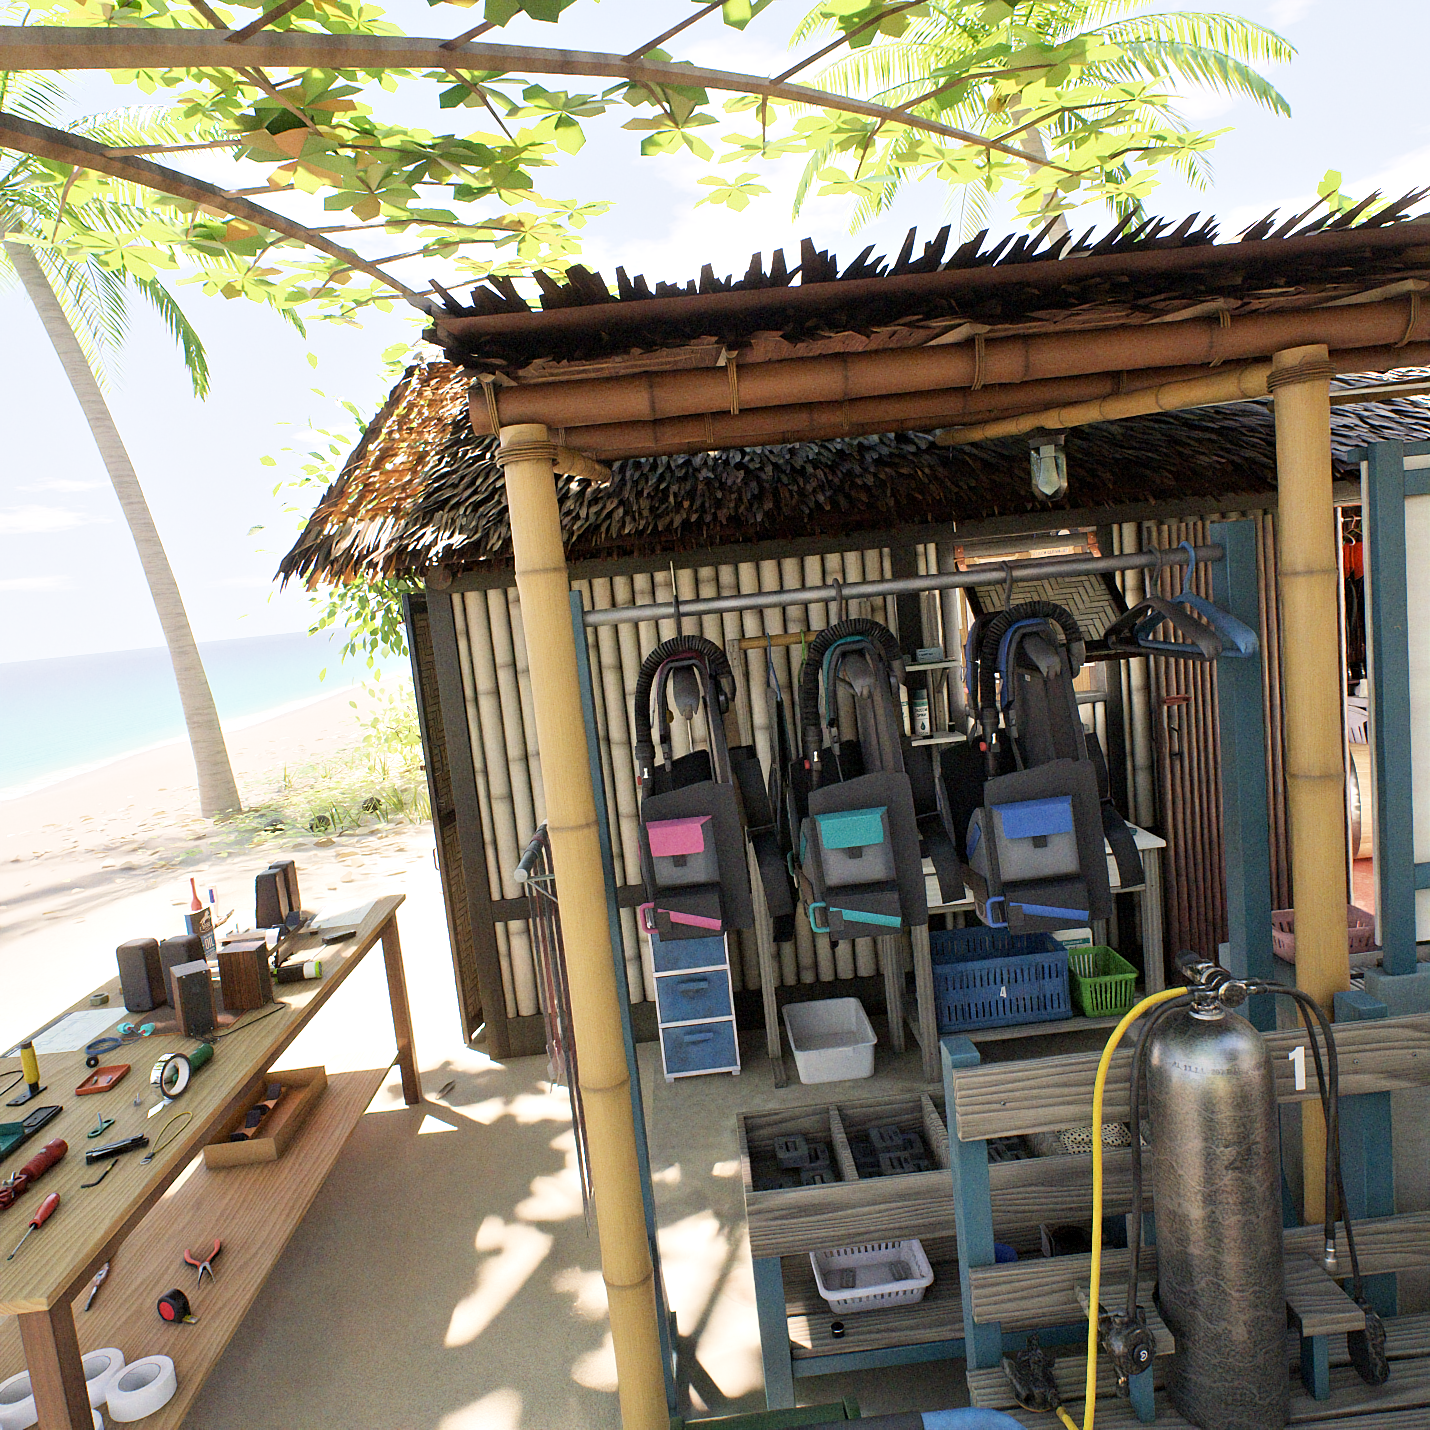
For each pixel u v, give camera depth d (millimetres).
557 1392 2449
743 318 1645
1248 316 1734
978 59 4913
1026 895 1981
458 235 6603
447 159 4763
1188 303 1815
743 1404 2353
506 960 4255
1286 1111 2370
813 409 2838
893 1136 2444
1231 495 4146
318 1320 2793
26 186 4741
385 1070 3789
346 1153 3662
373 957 5777
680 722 4173
